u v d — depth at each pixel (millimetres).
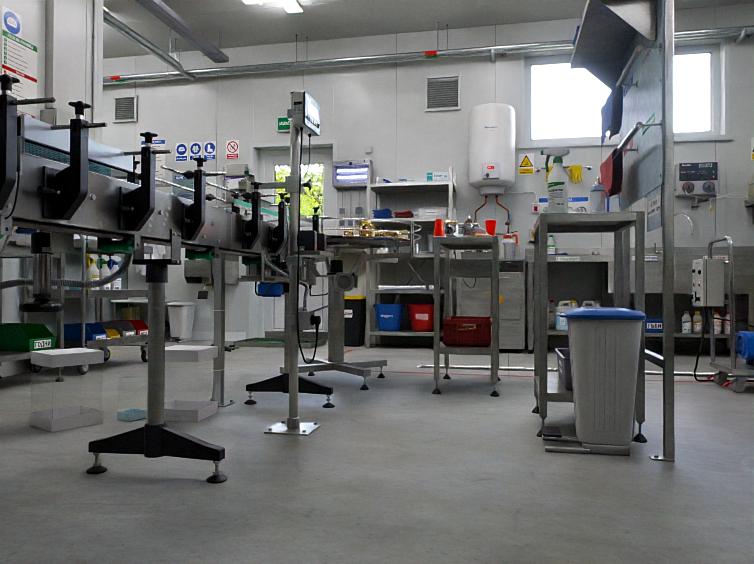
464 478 1815
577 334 2097
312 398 3134
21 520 1474
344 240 3410
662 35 2026
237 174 6605
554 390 2382
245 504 1589
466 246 3820
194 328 6694
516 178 5989
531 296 5382
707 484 1767
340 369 3601
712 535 1399
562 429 2457
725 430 2450
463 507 1573
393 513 1529
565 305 5877
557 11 5750
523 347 5362
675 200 5682
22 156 1250
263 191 6716
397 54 6054
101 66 4800
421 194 6184
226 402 2972
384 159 6269
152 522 1464
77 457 2025
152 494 1663
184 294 6724
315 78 6437
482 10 5735
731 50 5598
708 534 1404
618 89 2438
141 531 1410
